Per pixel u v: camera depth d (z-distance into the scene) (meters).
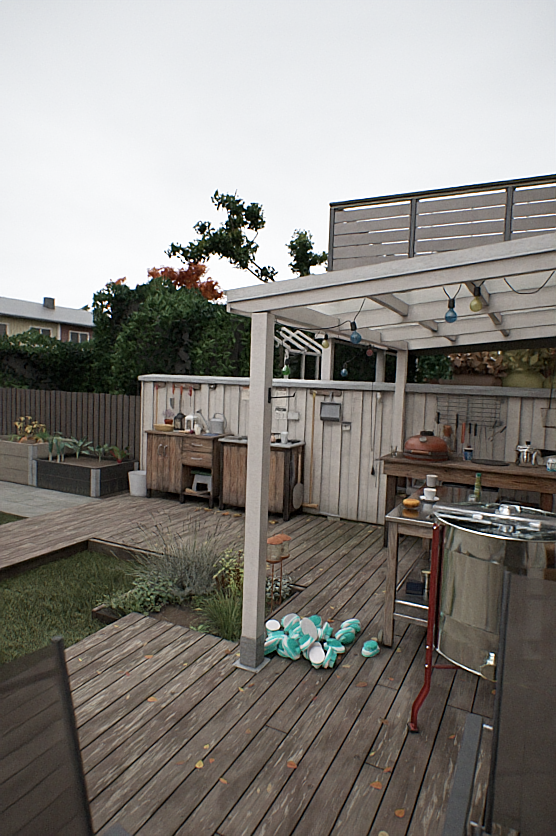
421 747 2.356
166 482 6.717
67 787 1.042
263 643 3.007
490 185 5.553
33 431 8.201
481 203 5.626
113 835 1.106
